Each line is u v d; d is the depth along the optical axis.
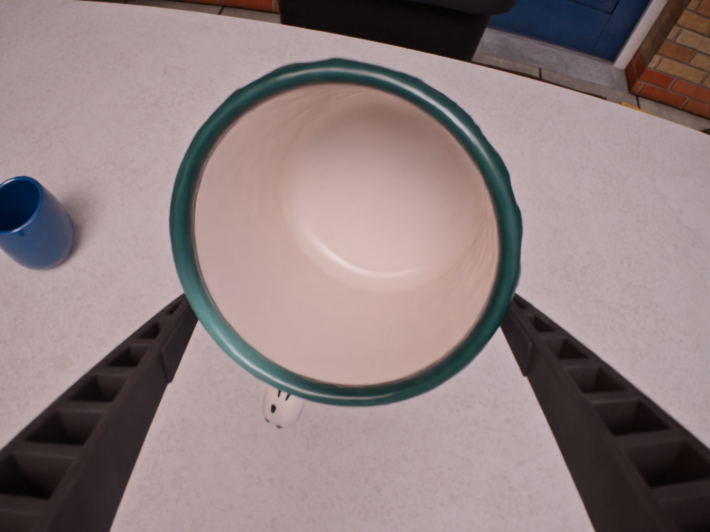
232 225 0.147
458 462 0.475
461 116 0.098
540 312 0.126
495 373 0.518
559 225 0.609
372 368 0.136
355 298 0.185
